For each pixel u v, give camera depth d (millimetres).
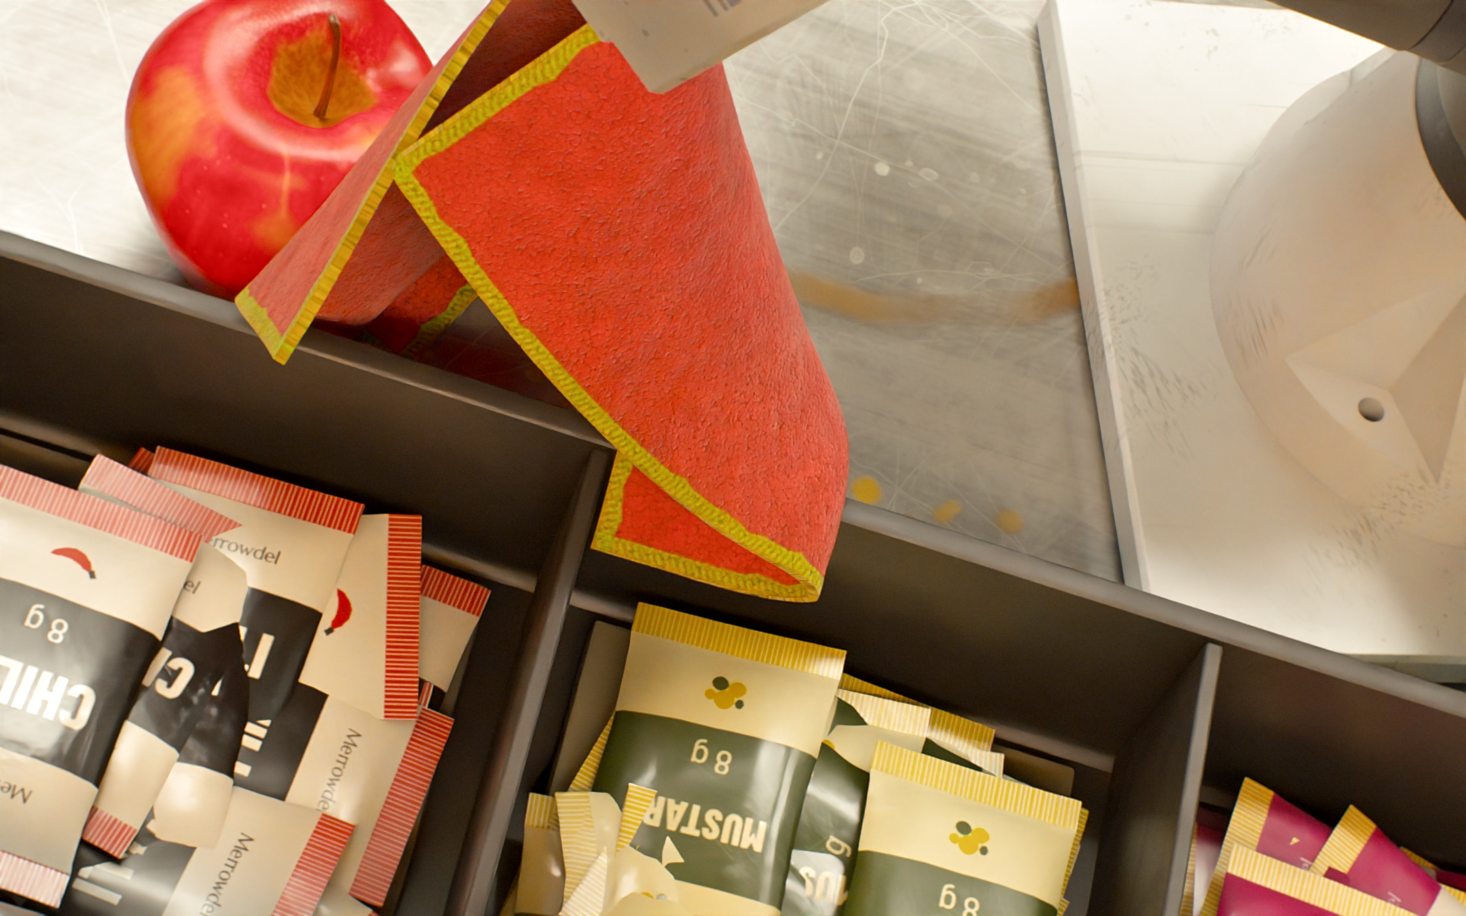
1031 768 791
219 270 762
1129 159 881
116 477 752
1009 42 908
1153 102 892
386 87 776
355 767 737
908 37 902
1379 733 773
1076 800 762
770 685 763
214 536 751
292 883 718
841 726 767
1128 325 857
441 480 768
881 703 774
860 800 756
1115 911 761
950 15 908
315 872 720
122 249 818
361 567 755
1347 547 841
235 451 776
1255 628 757
